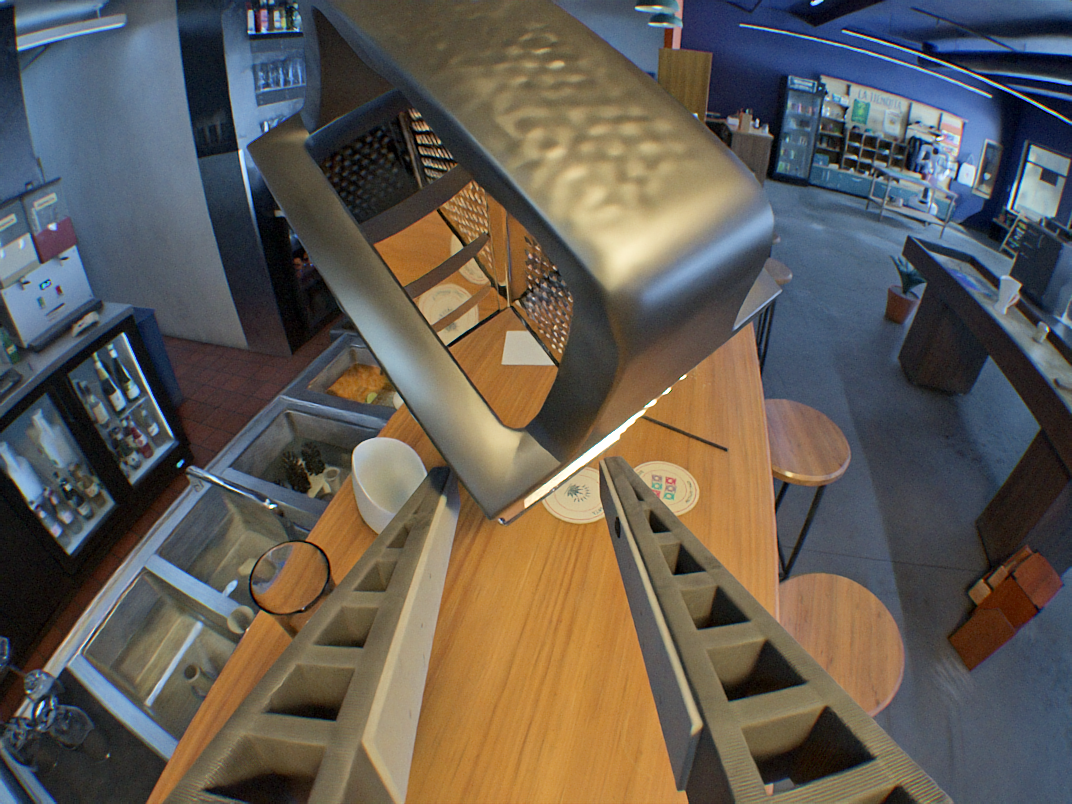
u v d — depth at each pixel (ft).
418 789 1.158
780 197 22.230
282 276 8.773
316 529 1.932
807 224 18.479
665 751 1.269
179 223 8.077
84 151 7.450
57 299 4.559
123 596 2.523
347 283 0.253
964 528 5.961
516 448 0.243
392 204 0.442
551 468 0.241
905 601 5.123
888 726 3.879
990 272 8.093
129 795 1.472
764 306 0.268
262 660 1.436
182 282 9.081
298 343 9.689
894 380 9.199
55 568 4.178
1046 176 17.197
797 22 21.133
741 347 3.157
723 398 2.703
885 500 6.539
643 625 0.201
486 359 2.977
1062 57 7.780
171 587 2.704
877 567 5.594
